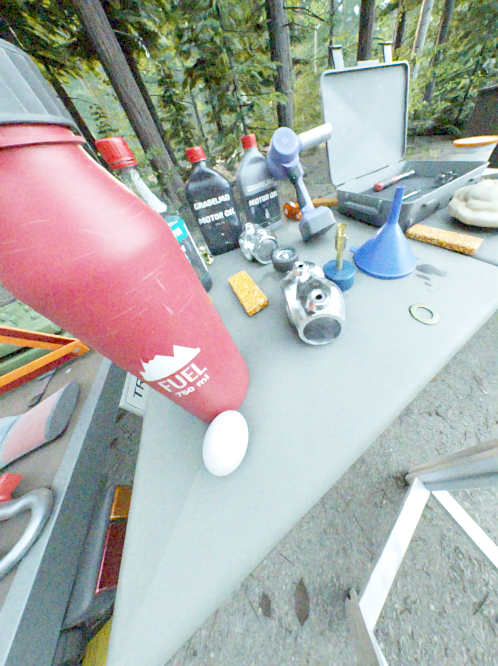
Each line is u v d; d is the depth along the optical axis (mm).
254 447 166
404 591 471
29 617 200
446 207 448
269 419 180
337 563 518
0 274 66
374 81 496
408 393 177
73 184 69
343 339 231
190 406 148
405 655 416
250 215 474
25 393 415
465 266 287
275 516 134
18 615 195
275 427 174
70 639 416
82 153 76
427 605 453
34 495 254
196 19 1791
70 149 71
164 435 186
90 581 239
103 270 73
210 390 147
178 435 184
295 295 229
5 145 56
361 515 573
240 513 138
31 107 60
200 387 138
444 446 652
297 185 405
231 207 427
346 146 514
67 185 67
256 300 294
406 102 557
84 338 85
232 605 500
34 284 66
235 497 144
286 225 550
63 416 341
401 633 434
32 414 338
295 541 559
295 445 161
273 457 158
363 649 311
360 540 539
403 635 432
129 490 326
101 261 73
